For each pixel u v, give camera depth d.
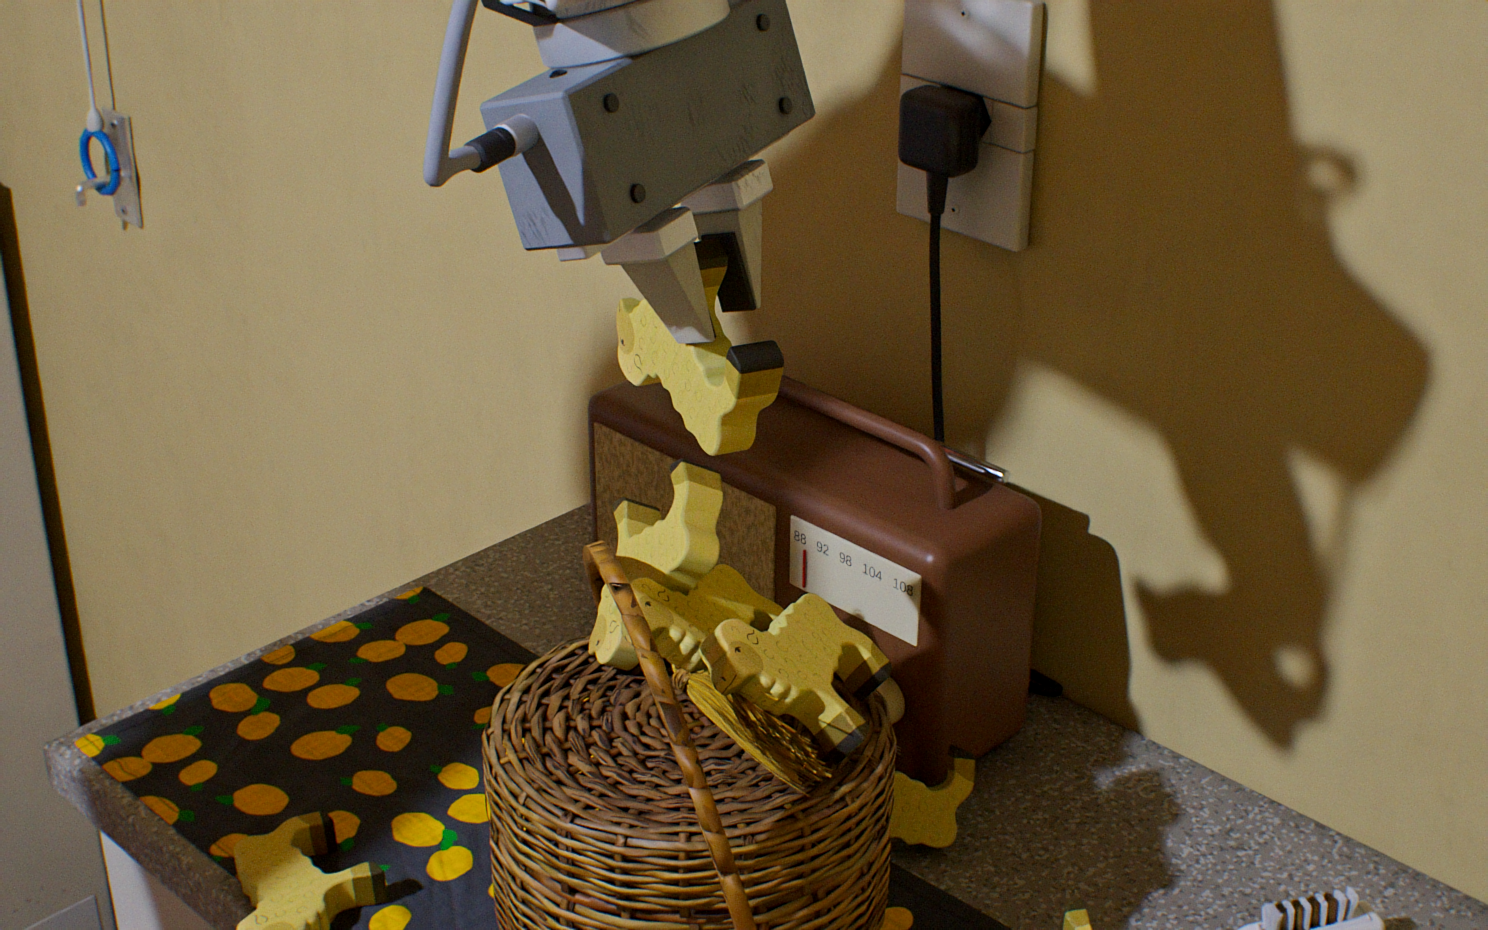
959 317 1.048
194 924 1.000
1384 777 0.955
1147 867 0.953
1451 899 0.933
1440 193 0.839
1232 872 0.950
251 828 0.967
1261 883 0.944
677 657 0.809
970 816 0.986
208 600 1.759
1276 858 0.960
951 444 1.081
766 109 0.732
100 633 1.950
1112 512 1.019
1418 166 0.842
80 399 1.811
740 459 1.013
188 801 0.985
